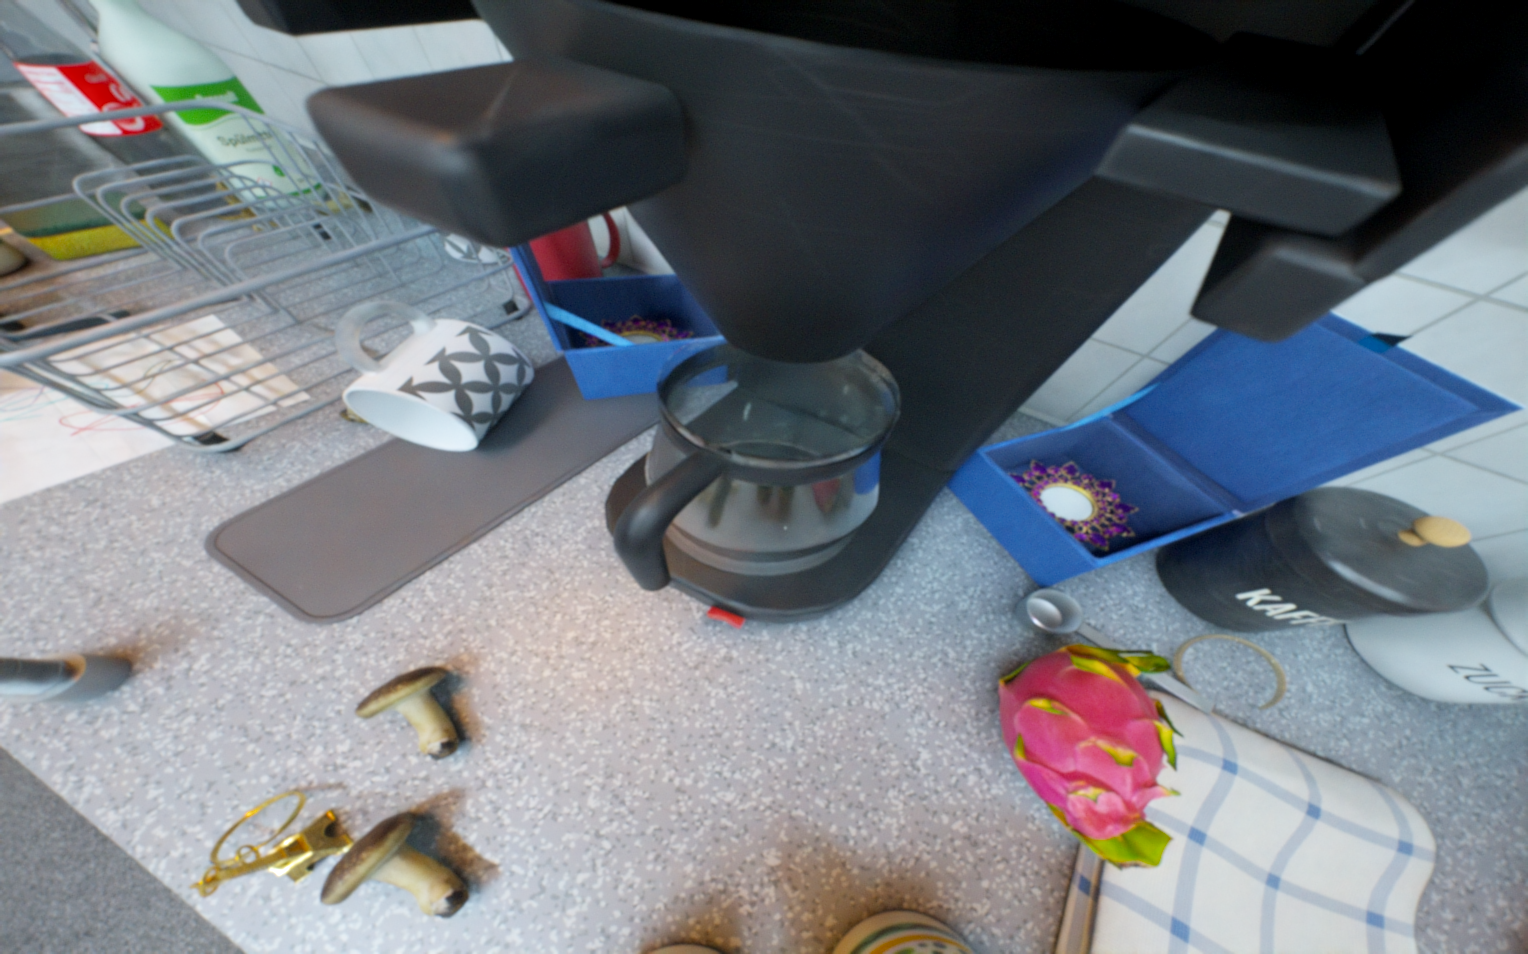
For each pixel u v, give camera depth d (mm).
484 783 237
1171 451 330
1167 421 322
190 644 261
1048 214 175
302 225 350
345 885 188
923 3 120
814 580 280
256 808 220
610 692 267
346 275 468
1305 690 308
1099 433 368
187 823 218
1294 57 84
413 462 343
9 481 307
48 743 230
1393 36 101
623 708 263
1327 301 51
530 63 59
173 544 293
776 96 58
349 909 206
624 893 218
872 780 254
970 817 249
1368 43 116
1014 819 250
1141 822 193
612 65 61
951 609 318
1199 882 226
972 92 57
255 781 229
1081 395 405
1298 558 261
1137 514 369
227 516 307
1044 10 111
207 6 495
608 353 353
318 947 199
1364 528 256
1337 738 292
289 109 577
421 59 427
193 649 260
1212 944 214
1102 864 237
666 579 216
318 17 89
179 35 413
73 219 429
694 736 259
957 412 281
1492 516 334
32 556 281
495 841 224
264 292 360
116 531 294
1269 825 242
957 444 304
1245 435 285
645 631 290
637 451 372
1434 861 240
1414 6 104
